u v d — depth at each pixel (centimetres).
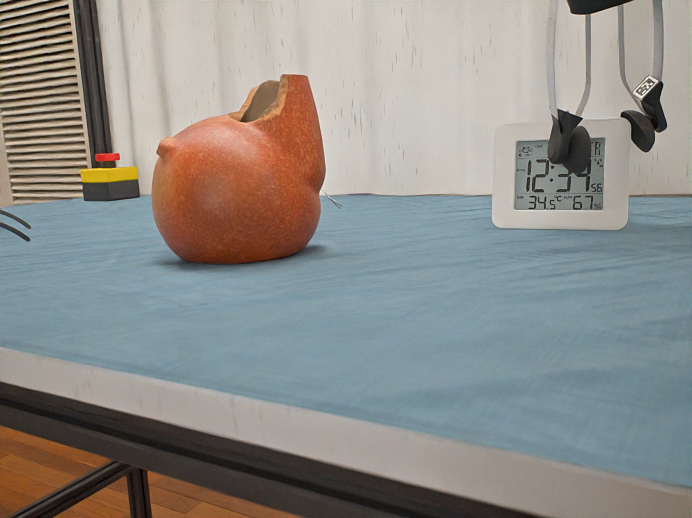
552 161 55.2
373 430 20.8
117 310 36.6
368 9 95.4
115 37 123.1
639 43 78.8
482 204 79.5
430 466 19.9
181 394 25.0
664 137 80.1
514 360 25.7
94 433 30.0
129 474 133.7
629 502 17.0
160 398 25.7
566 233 55.2
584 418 20.3
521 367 24.9
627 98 79.8
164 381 25.5
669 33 77.9
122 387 26.7
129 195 114.7
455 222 65.1
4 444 189.5
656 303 32.7
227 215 45.6
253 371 25.9
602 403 21.3
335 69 100.1
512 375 24.1
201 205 45.6
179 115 115.7
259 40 107.0
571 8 48.2
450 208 77.0
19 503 157.3
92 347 30.0
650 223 58.4
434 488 20.0
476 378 24.0
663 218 61.0
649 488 16.7
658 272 39.4
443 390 23.0
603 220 55.9
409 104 93.6
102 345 30.2
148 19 119.3
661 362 24.7
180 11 113.0
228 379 25.1
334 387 23.8
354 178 103.0
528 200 58.8
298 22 102.5
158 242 61.4
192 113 115.9
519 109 87.3
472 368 25.0
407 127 94.2
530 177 58.7
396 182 96.2
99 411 29.4
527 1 83.7
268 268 46.4
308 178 49.0
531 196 58.7
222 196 45.4
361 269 44.5
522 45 85.3
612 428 19.5
